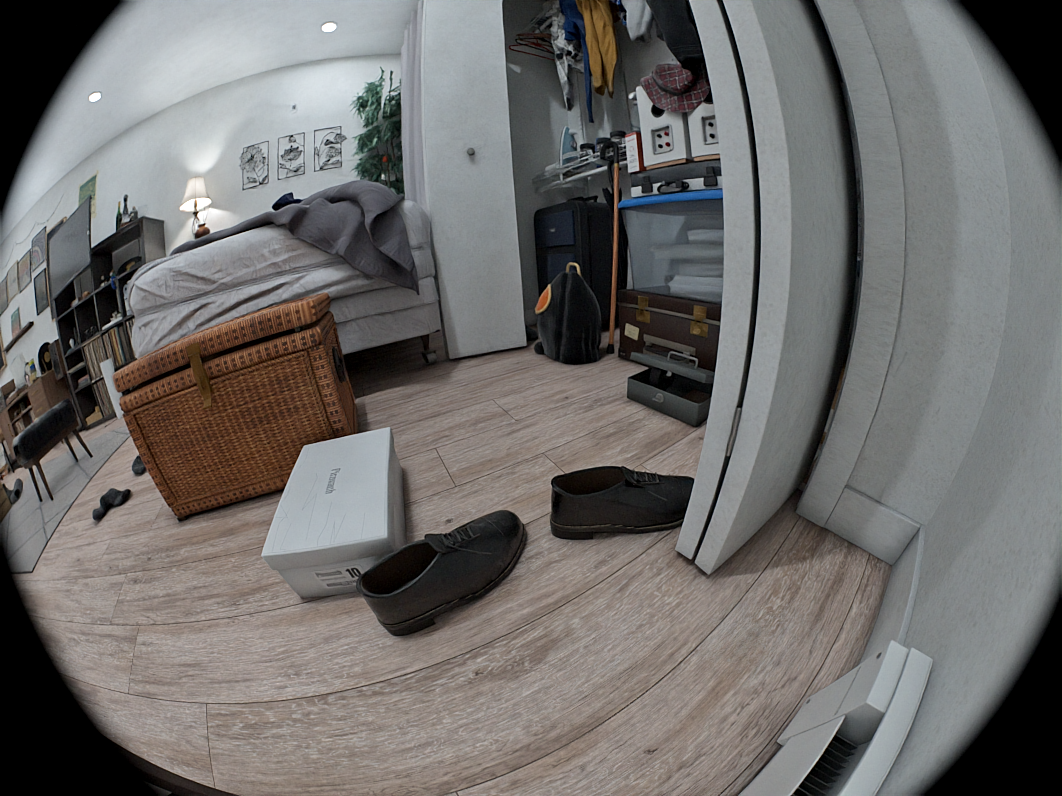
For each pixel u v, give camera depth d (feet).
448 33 2.818
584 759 0.593
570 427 2.829
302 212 2.547
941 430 0.698
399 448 2.650
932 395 0.745
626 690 0.855
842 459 1.230
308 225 2.621
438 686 0.893
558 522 1.656
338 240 2.821
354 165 6.943
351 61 5.382
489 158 3.869
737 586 1.207
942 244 0.543
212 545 1.336
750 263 0.848
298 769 0.326
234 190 5.182
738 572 1.282
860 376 1.090
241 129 4.513
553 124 5.406
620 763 0.556
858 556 1.062
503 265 4.513
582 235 4.766
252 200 5.637
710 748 0.522
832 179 0.786
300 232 2.598
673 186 2.918
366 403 3.572
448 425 2.996
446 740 0.661
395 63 6.110
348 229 2.801
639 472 1.730
